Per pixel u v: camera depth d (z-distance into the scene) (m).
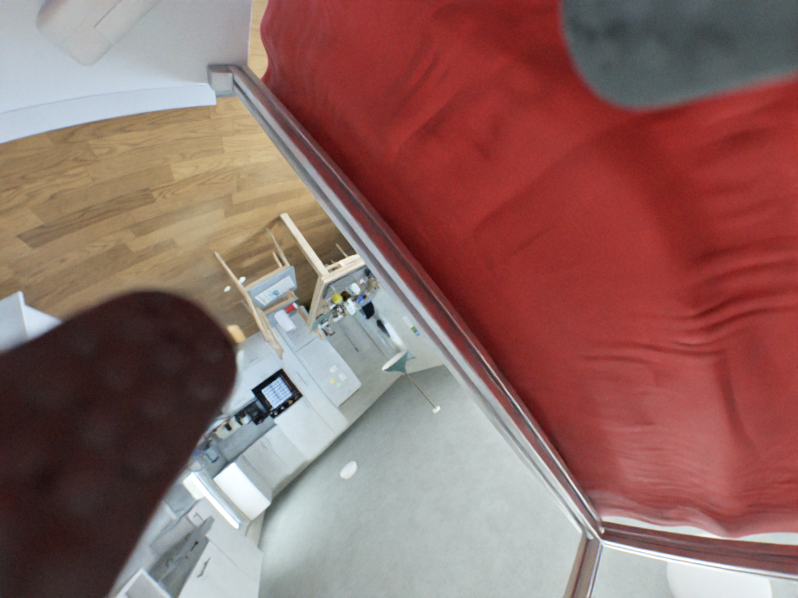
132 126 0.421
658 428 0.128
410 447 1.934
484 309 0.206
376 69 0.134
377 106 0.150
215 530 0.969
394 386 4.315
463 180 0.147
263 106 0.176
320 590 0.836
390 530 1.101
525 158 0.114
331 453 3.068
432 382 3.133
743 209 0.053
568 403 0.187
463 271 0.200
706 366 0.082
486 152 0.129
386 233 0.190
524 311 0.171
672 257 0.080
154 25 0.087
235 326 2.460
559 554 0.505
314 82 0.171
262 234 1.563
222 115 0.657
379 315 7.525
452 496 1.108
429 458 1.603
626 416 0.144
